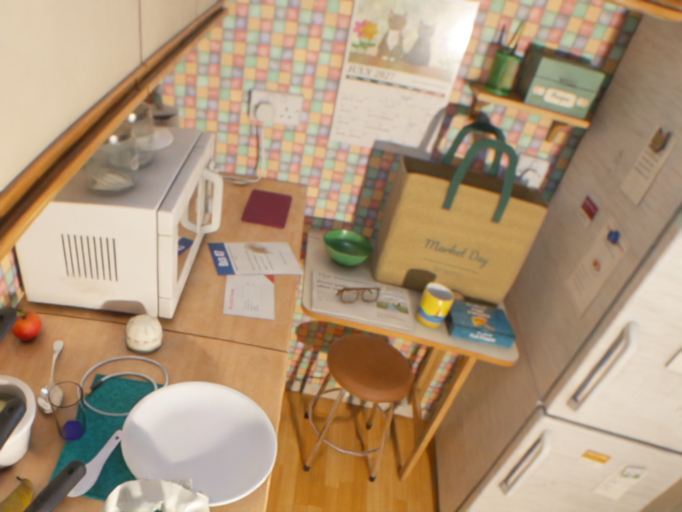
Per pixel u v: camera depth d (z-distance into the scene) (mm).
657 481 1201
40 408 928
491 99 1007
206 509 749
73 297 1060
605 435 1151
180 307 1095
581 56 924
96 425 914
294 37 1110
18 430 793
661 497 1564
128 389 959
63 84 441
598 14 844
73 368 998
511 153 1002
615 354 962
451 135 1193
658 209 776
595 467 1243
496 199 1098
